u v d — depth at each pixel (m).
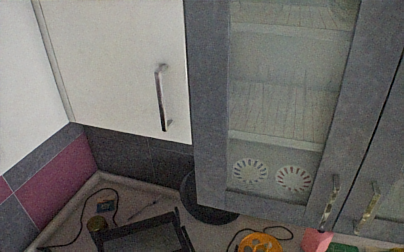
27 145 0.582
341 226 0.610
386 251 0.917
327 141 0.498
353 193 0.545
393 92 0.408
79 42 0.551
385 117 0.435
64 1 0.506
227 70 0.484
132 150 1.183
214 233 1.080
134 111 0.611
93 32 0.526
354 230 0.556
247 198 0.654
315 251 0.920
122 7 0.476
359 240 1.011
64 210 1.122
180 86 0.534
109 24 0.505
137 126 0.634
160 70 0.491
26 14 0.523
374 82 0.410
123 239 0.928
